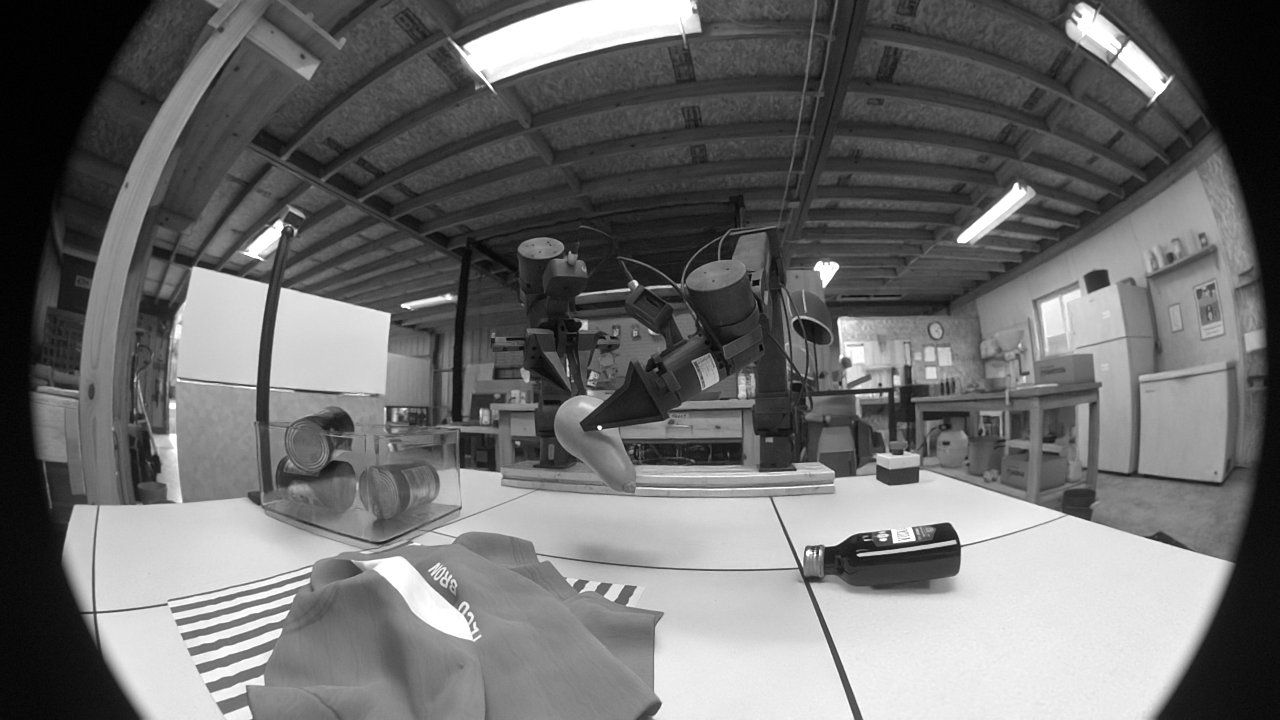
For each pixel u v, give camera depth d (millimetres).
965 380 4594
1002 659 103
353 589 150
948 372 4683
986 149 1690
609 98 1871
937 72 1291
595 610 220
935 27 984
